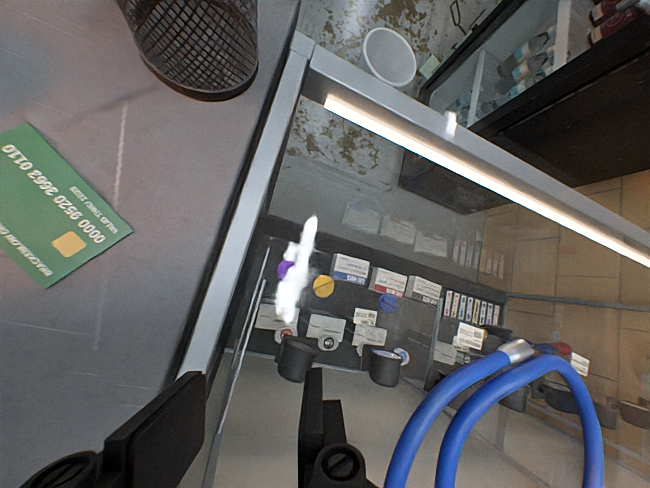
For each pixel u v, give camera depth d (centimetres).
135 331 14.2
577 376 24.0
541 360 21.4
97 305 13.8
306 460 5.9
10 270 12.7
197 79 15.0
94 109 14.7
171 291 15.0
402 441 18.1
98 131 14.6
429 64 153.8
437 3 162.7
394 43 115.1
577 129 71.6
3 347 12.4
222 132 17.0
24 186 13.2
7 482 11.9
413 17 154.2
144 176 15.2
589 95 61.3
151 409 7.1
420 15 156.4
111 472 5.8
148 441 6.5
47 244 13.2
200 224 15.9
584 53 56.4
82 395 13.2
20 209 13.0
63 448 12.7
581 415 25.4
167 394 7.9
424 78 151.8
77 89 14.5
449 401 19.2
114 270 14.2
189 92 16.0
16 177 13.1
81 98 14.5
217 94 16.4
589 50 55.6
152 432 6.6
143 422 6.6
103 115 14.8
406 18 152.1
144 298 14.5
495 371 20.7
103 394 13.5
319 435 6.0
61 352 13.1
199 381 9.2
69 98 14.3
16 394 12.3
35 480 5.1
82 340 13.4
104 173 14.5
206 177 16.3
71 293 13.5
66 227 13.6
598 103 62.7
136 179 15.0
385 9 147.2
